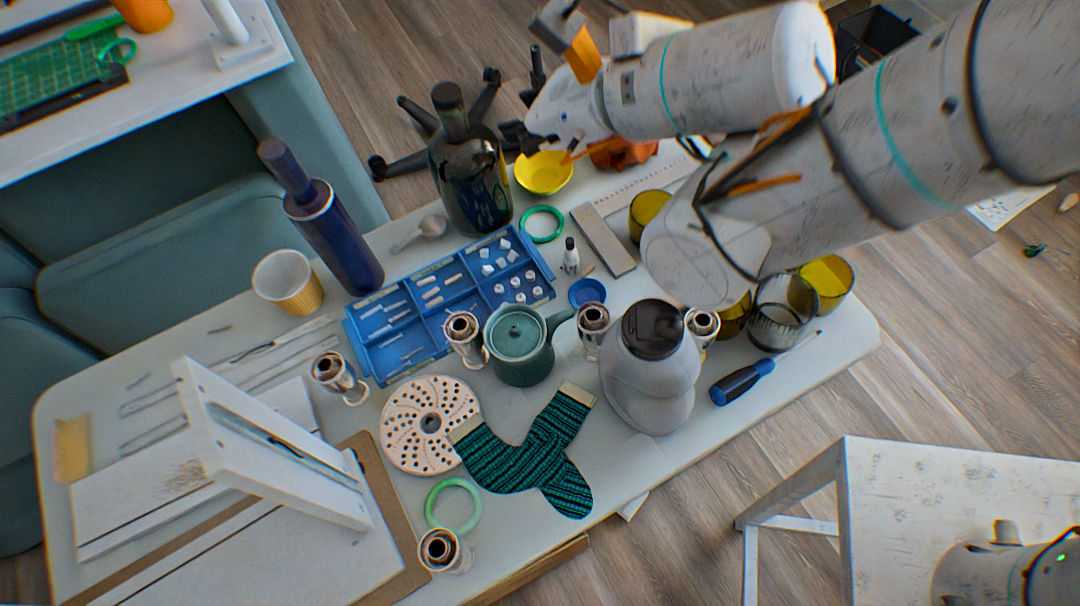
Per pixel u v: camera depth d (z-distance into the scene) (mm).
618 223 1006
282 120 1171
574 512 787
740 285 470
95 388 927
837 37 2037
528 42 2332
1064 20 258
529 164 1058
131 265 1221
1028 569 560
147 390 919
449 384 880
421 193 2010
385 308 948
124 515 814
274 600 744
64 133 1003
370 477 827
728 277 466
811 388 854
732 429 829
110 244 1233
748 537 1315
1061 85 265
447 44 2360
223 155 1321
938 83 308
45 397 925
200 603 747
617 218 1011
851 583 704
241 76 1051
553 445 802
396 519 798
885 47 2114
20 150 992
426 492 817
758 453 1530
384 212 1563
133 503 821
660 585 1402
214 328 956
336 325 951
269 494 543
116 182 1248
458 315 823
